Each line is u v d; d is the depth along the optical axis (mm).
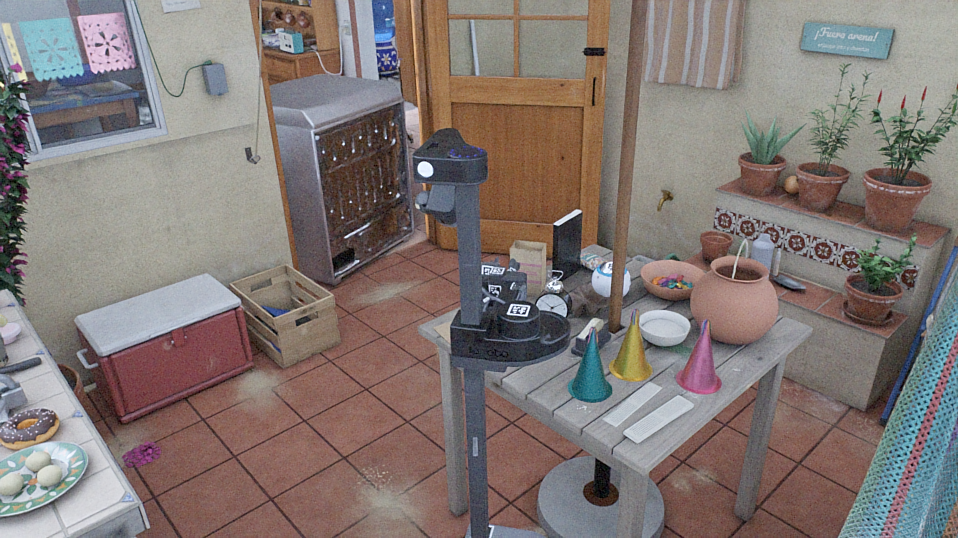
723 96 3212
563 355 1834
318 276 3743
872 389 2673
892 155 2609
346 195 3655
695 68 3152
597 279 2063
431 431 2665
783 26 2908
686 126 3409
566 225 2129
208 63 2874
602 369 1662
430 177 1214
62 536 1172
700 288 1841
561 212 3857
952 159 2603
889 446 1587
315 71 5429
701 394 1672
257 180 3222
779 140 2947
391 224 4067
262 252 3360
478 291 1322
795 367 2877
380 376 2996
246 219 3247
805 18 2832
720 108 3243
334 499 2362
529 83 3566
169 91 2831
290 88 3766
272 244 3384
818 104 2904
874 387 2686
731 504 2303
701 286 1842
